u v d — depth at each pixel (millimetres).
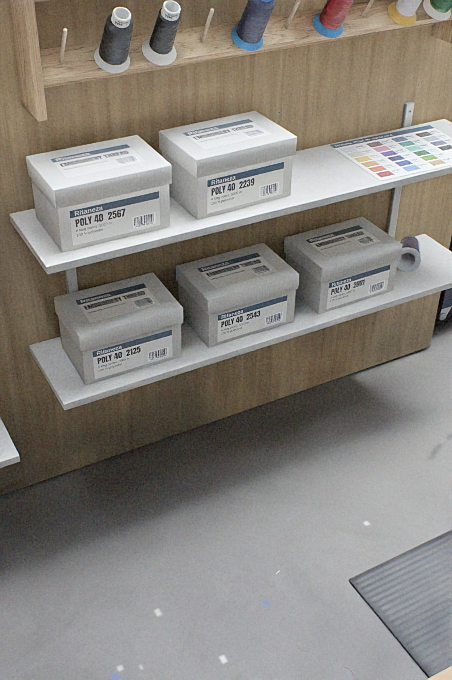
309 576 2035
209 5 1770
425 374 2663
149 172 1657
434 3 1941
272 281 1971
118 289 1935
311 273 2070
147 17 1720
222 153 1719
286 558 2077
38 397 2102
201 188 1740
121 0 1676
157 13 1725
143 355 1904
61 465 2261
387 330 2614
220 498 2232
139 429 2329
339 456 2364
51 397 2122
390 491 2261
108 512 2188
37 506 2201
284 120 2015
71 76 1620
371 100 2108
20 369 2031
